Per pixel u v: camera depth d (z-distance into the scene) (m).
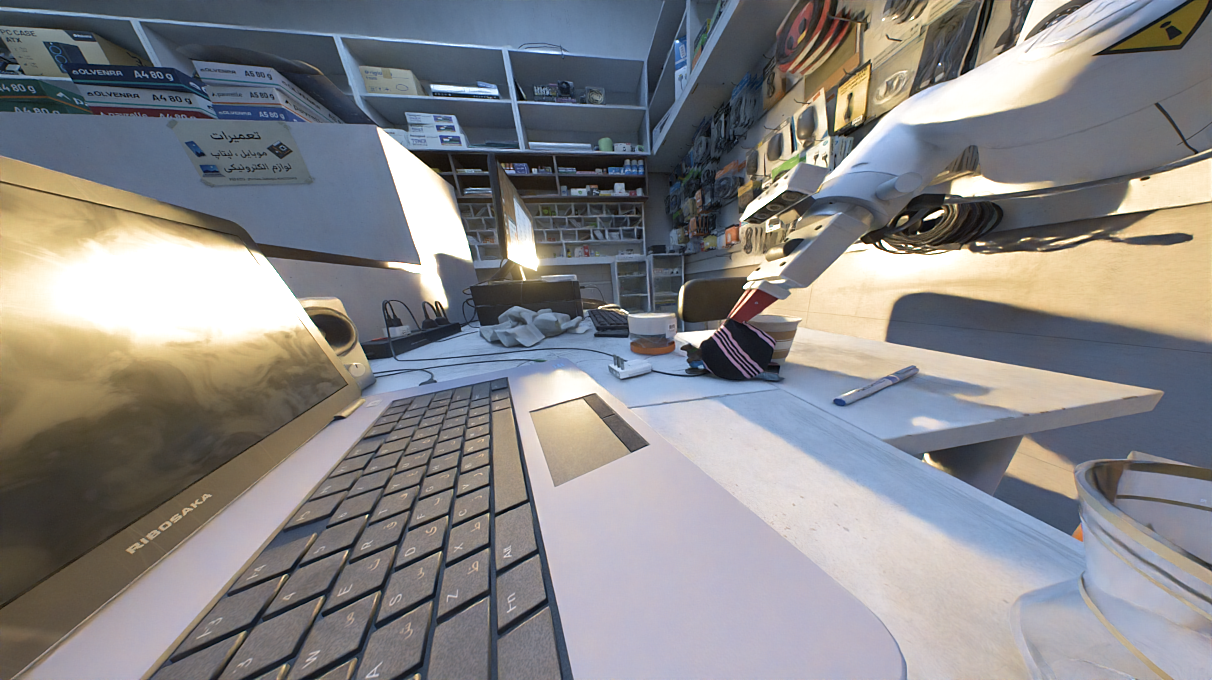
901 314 0.749
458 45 1.491
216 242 0.154
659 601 0.071
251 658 0.064
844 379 0.241
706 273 1.859
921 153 0.180
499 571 0.082
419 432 0.167
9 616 0.063
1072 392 0.194
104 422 0.088
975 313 0.607
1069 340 0.493
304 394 0.171
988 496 0.110
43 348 0.083
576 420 0.172
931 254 0.613
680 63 1.270
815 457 0.139
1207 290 0.379
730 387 0.236
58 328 0.087
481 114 1.703
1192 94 0.121
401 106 1.594
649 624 0.066
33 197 0.093
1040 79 0.129
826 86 0.830
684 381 0.257
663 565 0.080
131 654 0.066
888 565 0.086
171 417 0.105
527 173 1.766
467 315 0.932
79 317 0.092
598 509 0.101
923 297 0.695
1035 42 0.133
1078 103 0.129
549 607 0.073
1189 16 0.101
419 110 1.636
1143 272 0.420
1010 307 0.556
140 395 0.099
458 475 0.128
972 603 0.075
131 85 0.542
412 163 0.721
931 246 0.552
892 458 0.136
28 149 0.521
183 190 0.577
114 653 0.066
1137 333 0.431
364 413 0.199
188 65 1.430
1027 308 0.535
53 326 0.086
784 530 0.100
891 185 0.177
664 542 0.087
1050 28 0.131
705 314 0.808
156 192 0.571
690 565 0.079
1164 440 0.422
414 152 1.622
